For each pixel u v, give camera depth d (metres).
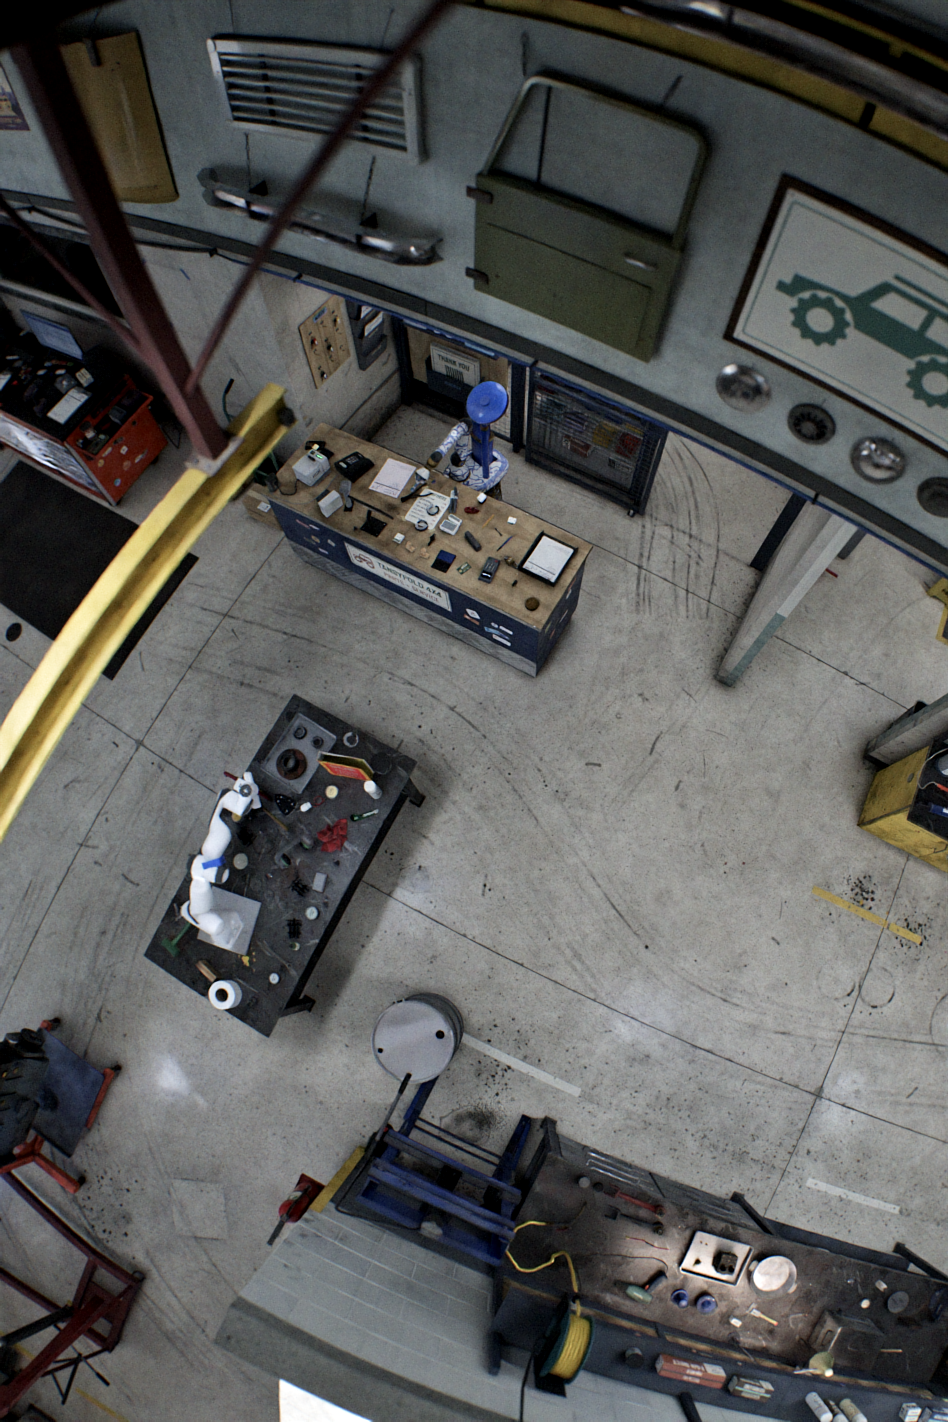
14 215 1.145
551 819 4.801
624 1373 2.447
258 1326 1.755
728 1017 4.612
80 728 4.310
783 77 1.555
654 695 5.205
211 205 2.514
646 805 4.951
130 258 1.228
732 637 5.467
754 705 5.329
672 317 2.572
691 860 4.893
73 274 1.345
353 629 4.932
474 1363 2.161
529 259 2.461
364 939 4.333
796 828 5.102
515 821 4.752
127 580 1.890
